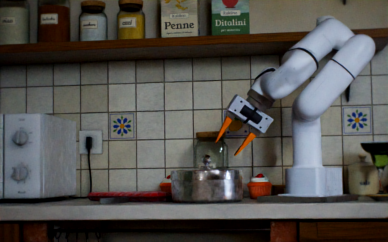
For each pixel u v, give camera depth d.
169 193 1.989
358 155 2.223
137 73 2.449
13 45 2.264
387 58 2.330
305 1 2.393
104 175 2.440
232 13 2.278
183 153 2.406
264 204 1.753
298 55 1.839
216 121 2.397
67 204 1.886
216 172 1.835
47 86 2.497
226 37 2.166
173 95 2.425
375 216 1.711
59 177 2.192
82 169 2.457
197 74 2.418
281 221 1.777
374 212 1.712
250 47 2.232
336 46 1.897
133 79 2.450
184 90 2.420
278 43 2.170
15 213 1.843
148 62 2.447
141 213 1.795
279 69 1.838
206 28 2.436
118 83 2.458
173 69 2.432
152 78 2.440
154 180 2.414
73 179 2.335
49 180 2.099
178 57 2.401
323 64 2.358
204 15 2.440
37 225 1.865
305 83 2.363
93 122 2.459
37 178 2.020
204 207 1.773
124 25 2.301
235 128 2.385
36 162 2.024
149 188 2.414
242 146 1.927
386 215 1.707
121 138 2.442
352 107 2.334
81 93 2.473
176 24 2.308
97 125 2.457
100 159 2.447
